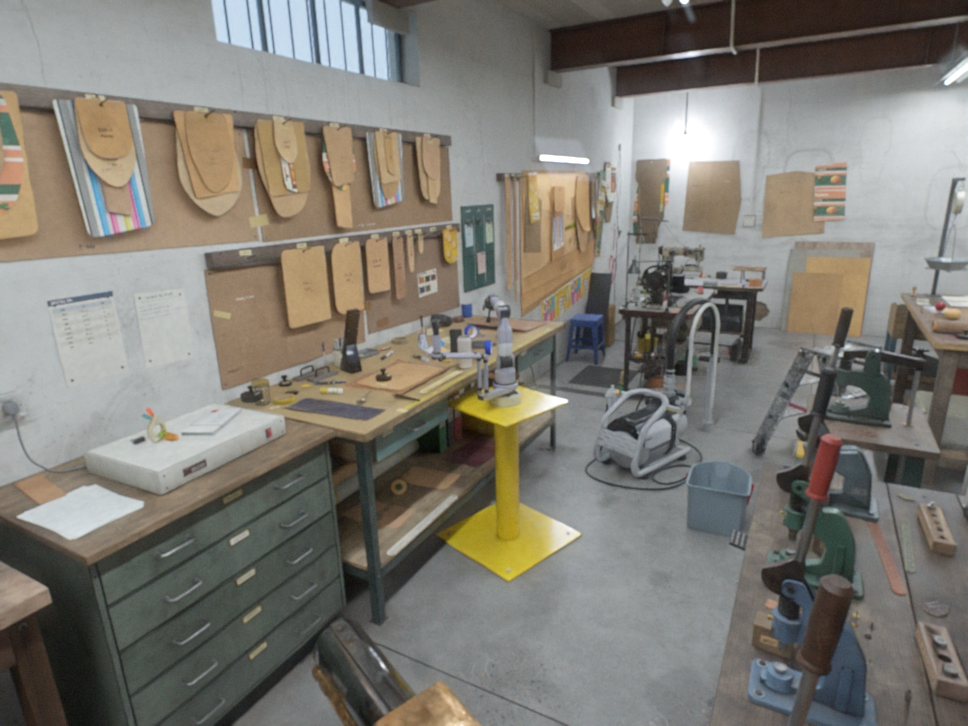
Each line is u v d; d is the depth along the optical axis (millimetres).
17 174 1737
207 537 1781
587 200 6106
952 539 1393
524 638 2337
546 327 3687
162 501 1702
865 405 2074
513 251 4813
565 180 5604
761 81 5873
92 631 1574
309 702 2072
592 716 1983
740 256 7132
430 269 3781
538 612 2477
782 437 4098
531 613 2473
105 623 1535
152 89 2118
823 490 899
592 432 4276
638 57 4629
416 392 2563
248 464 1922
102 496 1733
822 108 6360
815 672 585
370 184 3189
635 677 2135
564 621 2422
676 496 3365
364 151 3118
